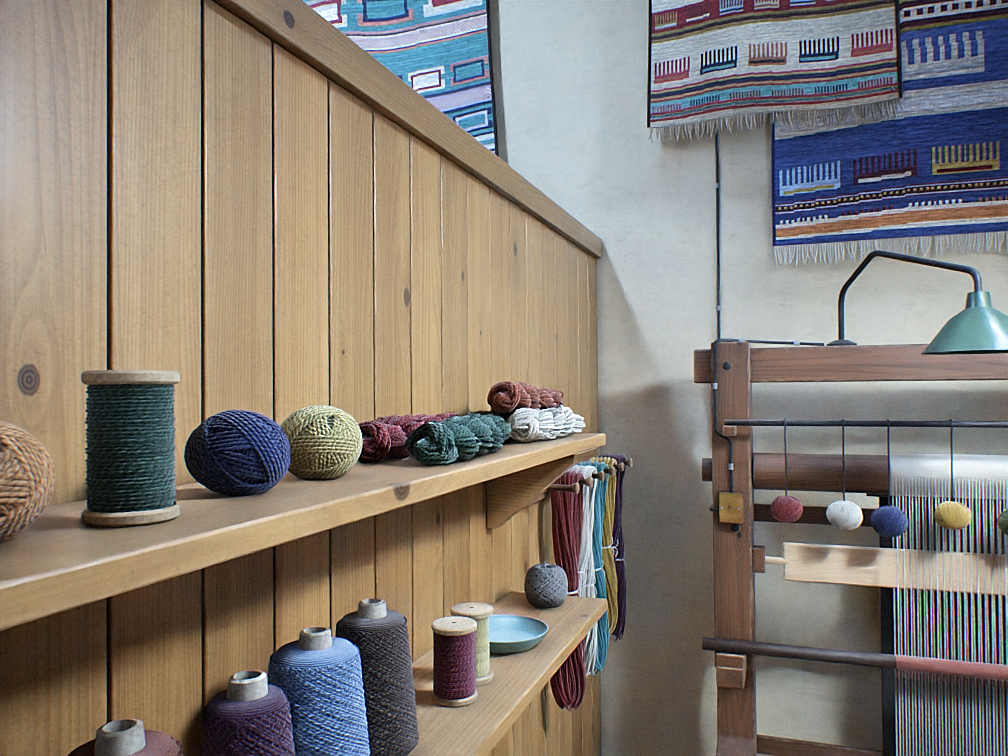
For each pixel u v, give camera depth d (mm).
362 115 1068
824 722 2148
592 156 2385
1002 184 1999
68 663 623
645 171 2330
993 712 1743
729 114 2196
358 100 1059
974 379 1768
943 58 2043
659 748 2297
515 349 1657
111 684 665
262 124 864
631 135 2346
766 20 2159
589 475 1859
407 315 1187
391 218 1143
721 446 1919
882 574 1818
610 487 2083
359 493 661
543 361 1845
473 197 1444
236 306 819
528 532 1730
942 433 2061
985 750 1864
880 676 2103
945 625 1774
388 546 1122
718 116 2208
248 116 841
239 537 511
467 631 1018
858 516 1750
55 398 615
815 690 2157
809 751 2002
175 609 732
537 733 1766
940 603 1789
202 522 519
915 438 2082
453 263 1354
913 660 1748
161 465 520
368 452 927
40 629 601
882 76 2075
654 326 2316
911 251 2090
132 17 693
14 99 586
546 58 2438
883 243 2113
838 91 2108
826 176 2138
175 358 736
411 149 1208
